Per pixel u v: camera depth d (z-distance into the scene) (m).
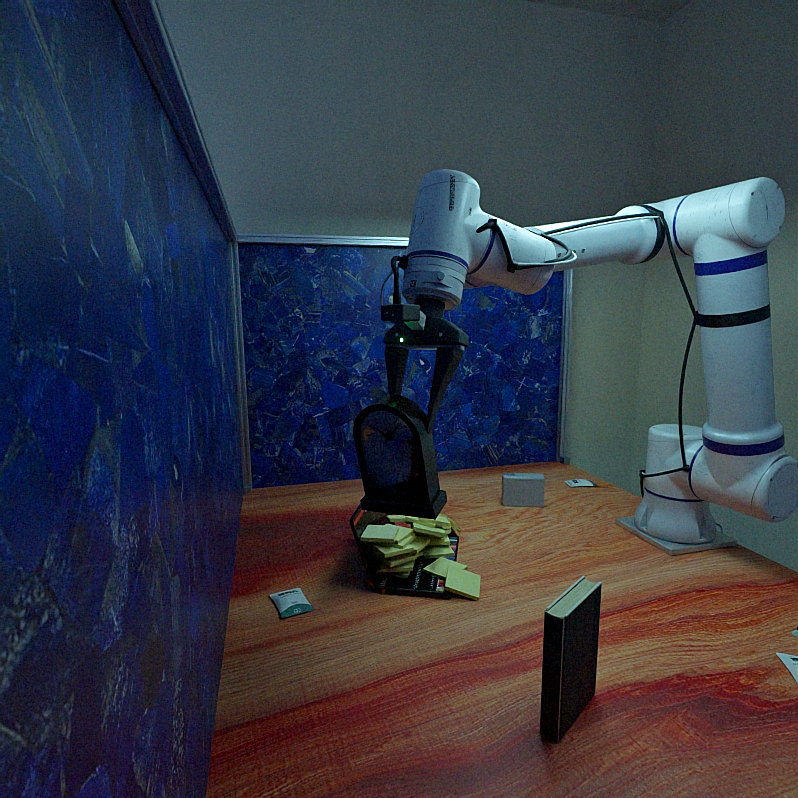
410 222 1.850
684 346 1.950
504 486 1.597
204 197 1.000
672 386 2.018
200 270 0.873
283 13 1.642
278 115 1.685
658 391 2.092
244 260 1.680
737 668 0.861
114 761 0.311
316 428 1.829
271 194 1.717
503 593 1.102
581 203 2.008
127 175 0.416
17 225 0.223
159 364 0.501
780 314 1.580
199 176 0.890
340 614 1.031
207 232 1.022
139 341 0.427
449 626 0.987
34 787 0.212
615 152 2.010
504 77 1.854
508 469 1.996
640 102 2.004
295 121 1.701
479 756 0.694
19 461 0.214
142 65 0.495
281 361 1.761
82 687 0.268
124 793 0.327
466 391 1.956
